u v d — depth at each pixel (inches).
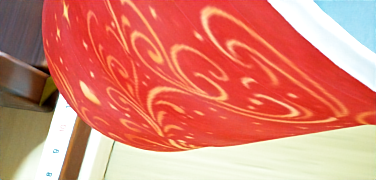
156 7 3.95
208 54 3.87
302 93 3.60
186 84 4.38
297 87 3.56
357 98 3.31
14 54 14.46
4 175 14.53
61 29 5.76
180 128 5.23
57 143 13.47
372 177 11.62
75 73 5.86
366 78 2.72
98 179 13.83
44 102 14.00
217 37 3.58
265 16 3.01
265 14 2.99
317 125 4.31
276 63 3.43
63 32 5.73
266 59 3.45
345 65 2.71
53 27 6.01
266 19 3.03
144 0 4.02
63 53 5.92
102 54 5.03
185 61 4.13
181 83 4.42
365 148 11.81
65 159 13.32
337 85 3.23
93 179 13.73
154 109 5.10
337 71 3.02
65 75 6.12
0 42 14.74
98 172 13.82
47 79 13.93
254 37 3.35
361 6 6.11
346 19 6.26
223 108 4.44
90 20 4.92
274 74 3.55
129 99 5.23
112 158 14.11
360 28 6.06
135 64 4.68
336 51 2.68
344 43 2.66
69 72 5.99
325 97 3.54
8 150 14.67
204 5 3.45
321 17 2.63
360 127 11.95
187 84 4.38
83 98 6.08
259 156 12.65
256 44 3.39
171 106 4.86
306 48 2.99
